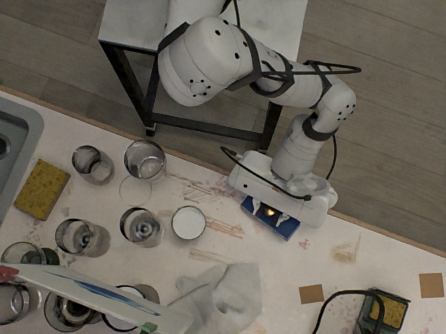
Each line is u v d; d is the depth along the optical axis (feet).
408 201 7.223
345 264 4.256
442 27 7.572
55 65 7.518
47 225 4.311
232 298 4.206
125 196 4.342
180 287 4.215
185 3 2.905
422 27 7.574
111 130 4.420
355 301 4.215
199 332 4.080
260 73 2.687
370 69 7.490
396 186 7.253
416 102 7.419
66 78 7.490
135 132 7.376
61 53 7.543
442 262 4.255
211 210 4.322
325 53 7.526
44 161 4.280
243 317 4.132
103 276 4.251
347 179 7.270
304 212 3.886
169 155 4.388
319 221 3.880
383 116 7.392
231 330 4.082
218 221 4.309
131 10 4.469
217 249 4.278
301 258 4.265
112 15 4.464
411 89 7.446
